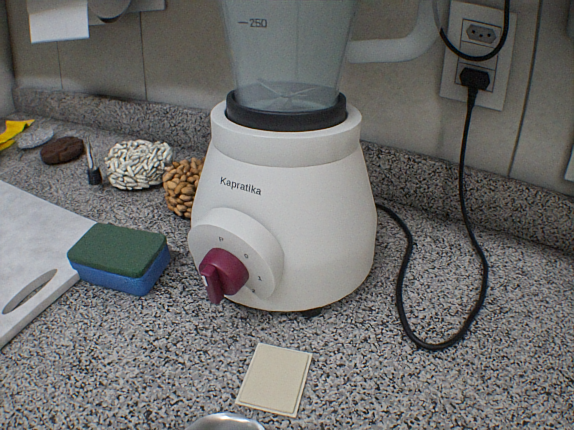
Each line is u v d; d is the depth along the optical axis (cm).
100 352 30.4
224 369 30.0
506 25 34.4
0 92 87.1
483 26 37.8
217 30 55.4
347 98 51.2
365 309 36.0
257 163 30.3
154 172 53.0
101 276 36.3
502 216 45.7
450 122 46.0
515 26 35.9
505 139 43.4
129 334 32.5
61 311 33.9
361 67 48.3
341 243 32.8
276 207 30.8
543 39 35.5
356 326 34.2
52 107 82.0
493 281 38.9
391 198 52.5
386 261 42.0
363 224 34.4
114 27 64.5
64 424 23.8
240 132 29.7
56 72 79.1
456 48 40.6
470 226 45.8
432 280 39.3
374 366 30.4
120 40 65.3
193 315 34.9
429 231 46.9
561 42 34.5
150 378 28.7
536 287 37.7
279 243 31.4
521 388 27.1
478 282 38.9
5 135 75.7
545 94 38.3
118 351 30.7
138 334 32.5
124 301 35.9
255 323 34.4
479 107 43.3
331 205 31.6
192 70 61.0
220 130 31.2
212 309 35.7
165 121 65.9
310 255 31.9
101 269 35.7
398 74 46.4
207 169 34.2
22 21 78.0
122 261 36.0
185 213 47.1
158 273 38.6
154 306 35.6
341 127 31.0
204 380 29.0
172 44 60.3
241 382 29.0
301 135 29.3
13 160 64.0
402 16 42.6
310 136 29.2
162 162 54.3
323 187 31.0
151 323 33.8
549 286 37.7
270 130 30.1
